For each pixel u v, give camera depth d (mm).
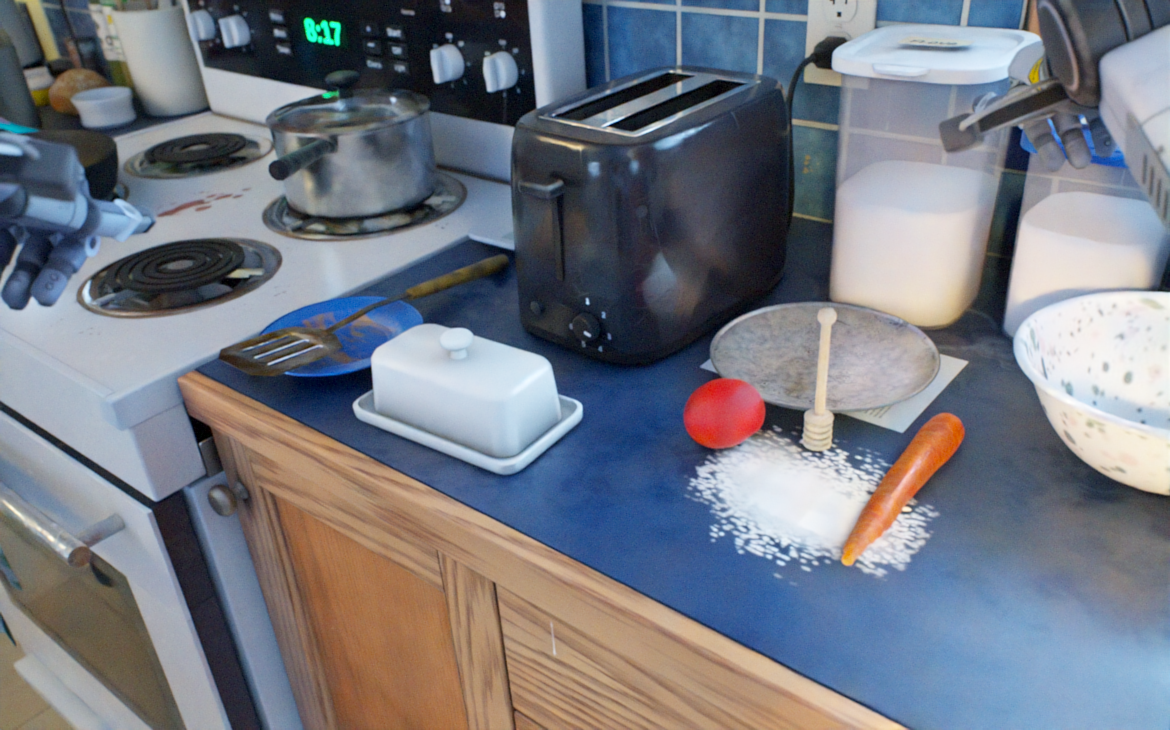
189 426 901
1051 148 681
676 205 777
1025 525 633
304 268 1060
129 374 879
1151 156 444
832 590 592
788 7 1001
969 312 883
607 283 794
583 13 1165
